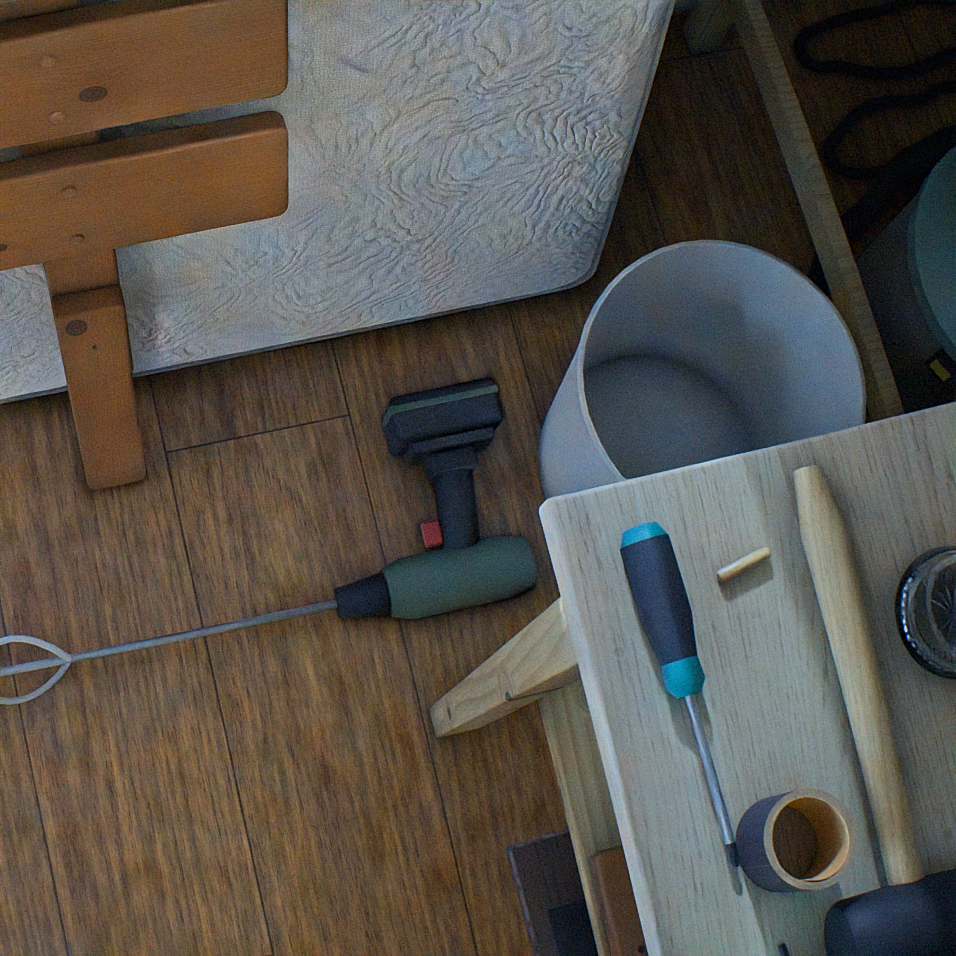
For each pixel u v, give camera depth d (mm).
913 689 934
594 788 1423
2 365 1649
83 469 1746
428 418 1682
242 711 1666
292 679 1676
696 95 1876
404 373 1775
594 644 947
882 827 882
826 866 878
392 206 1541
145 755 1653
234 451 1751
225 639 1689
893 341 1631
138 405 1767
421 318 1757
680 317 1680
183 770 1648
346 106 1397
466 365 1777
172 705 1669
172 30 1174
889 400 1593
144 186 1309
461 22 1331
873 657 916
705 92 1877
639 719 932
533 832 1623
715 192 1838
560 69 1411
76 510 1733
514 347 1783
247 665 1681
